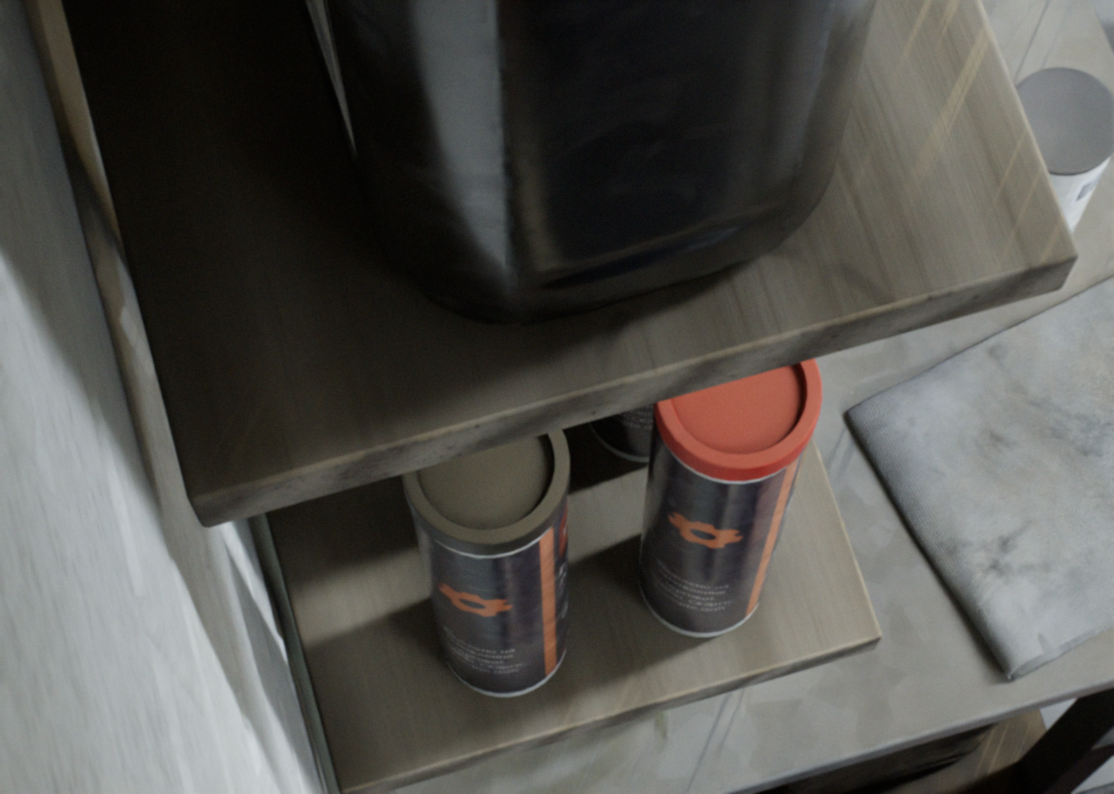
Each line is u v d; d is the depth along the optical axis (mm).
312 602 1030
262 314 622
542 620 914
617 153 529
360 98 522
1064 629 1466
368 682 1018
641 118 516
